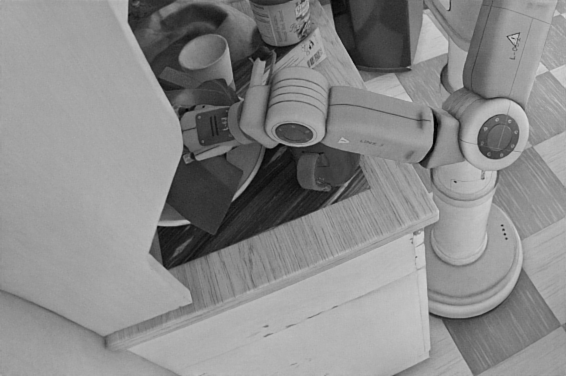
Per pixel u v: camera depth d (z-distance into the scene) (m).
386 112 0.465
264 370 0.762
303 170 0.521
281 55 0.798
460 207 1.064
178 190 0.533
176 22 0.846
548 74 2.063
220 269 0.539
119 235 0.374
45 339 0.369
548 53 2.155
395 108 0.474
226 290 0.521
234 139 0.455
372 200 0.618
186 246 0.553
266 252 0.560
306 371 0.867
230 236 0.568
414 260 0.721
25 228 0.311
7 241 0.310
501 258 1.331
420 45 2.166
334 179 0.589
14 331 0.339
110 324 0.452
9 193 0.285
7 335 0.331
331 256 0.562
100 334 0.455
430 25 2.265
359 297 0.721
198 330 0.555
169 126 0.331
